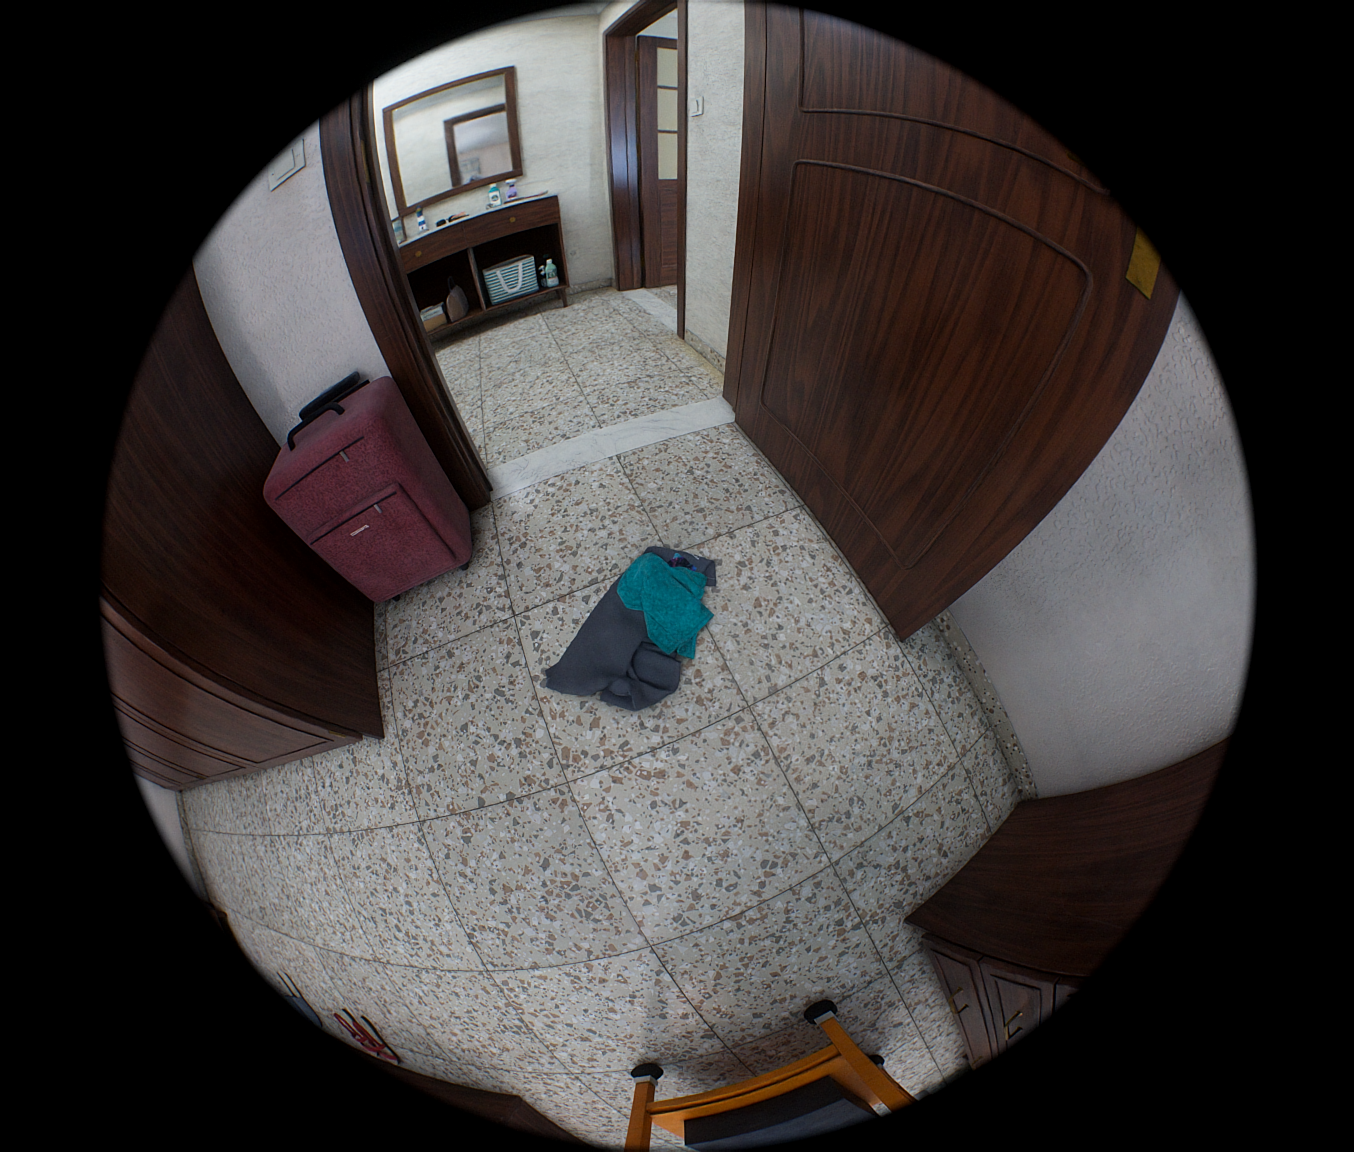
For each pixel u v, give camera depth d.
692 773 0.658
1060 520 0.397
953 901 0.388
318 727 0.438
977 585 0.645
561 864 0.552
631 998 0.381
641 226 1.567
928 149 0.157
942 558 0.588
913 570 0.676
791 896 0.514
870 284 0.454
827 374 0.685
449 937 0.412
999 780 0.580
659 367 1.362
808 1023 0.309
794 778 0.646
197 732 0.199
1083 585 0.371
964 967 0.200
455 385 1.394
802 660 0.773
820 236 0.473
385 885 0.448
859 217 0.371
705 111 0.480
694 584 0.833
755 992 0.385
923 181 0.217
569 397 1.261
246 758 0.366
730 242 0.874
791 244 0.548
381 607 0.825
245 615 0.318
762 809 0.617
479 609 0.830
